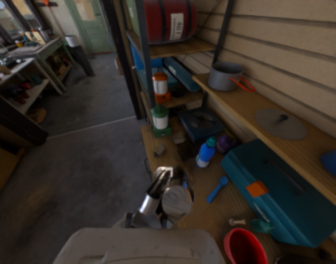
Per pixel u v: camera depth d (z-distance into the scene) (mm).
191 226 453
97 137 1821
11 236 1055
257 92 534
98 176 1409
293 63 401
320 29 331
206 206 496
